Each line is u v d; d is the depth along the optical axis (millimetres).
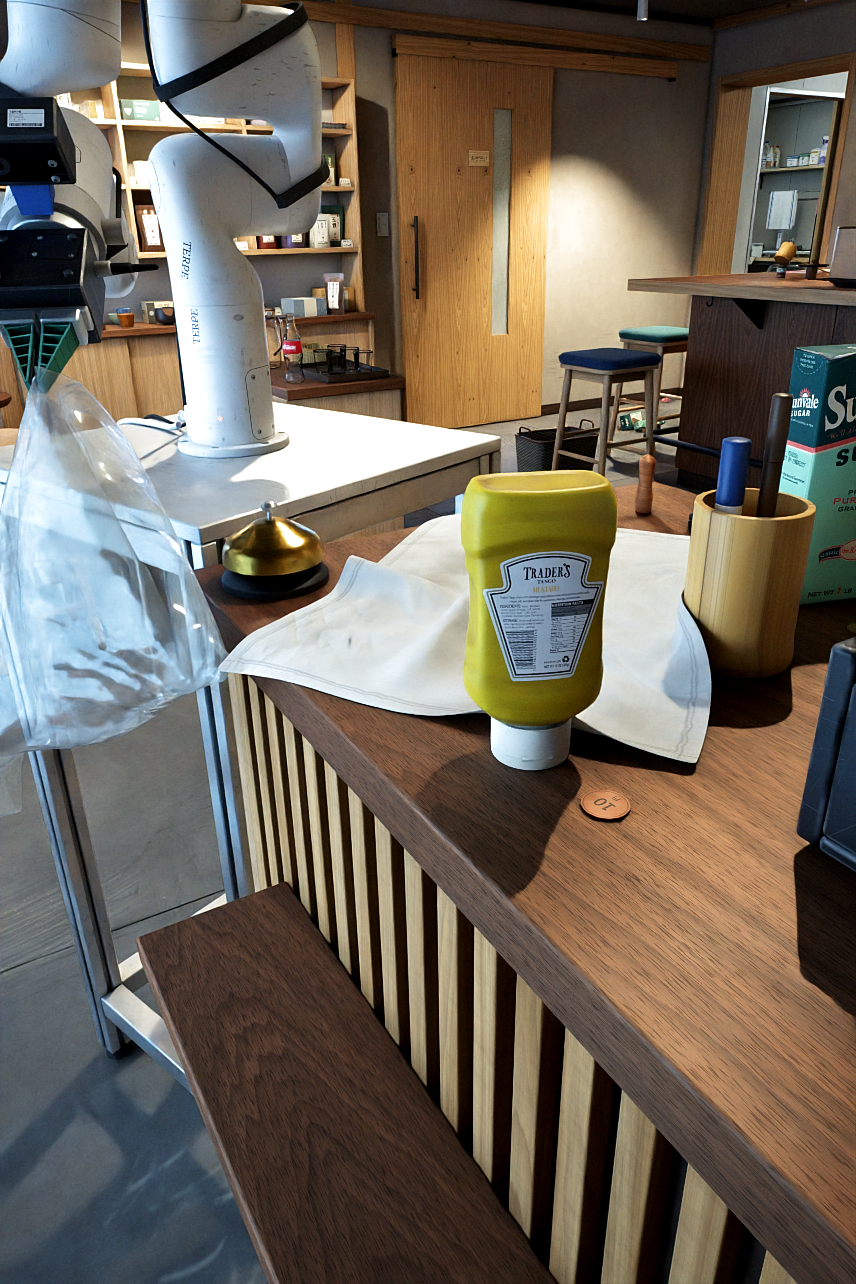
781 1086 283
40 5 668
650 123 5673
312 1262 458
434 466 960
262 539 660
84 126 702
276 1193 491
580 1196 406
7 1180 1205
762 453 3915
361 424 1119
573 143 5441
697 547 531
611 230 5810
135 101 4024
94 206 673
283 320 4550
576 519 394
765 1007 311
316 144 887
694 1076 287
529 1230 466
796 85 6172
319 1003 612
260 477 885
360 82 4669
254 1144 518
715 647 537
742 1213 275
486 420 5783
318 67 854
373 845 554
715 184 5990
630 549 751
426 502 968
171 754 2185
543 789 434
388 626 612
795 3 5136
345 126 4479
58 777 1162
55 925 1649
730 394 3992
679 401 6467
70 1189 1192
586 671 431
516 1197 470
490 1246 464
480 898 384
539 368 5852
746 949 336
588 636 424
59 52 683
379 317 5193
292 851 707
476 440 1026
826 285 3455
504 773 447
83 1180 1203
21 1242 1130
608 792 428
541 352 5815
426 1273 452
